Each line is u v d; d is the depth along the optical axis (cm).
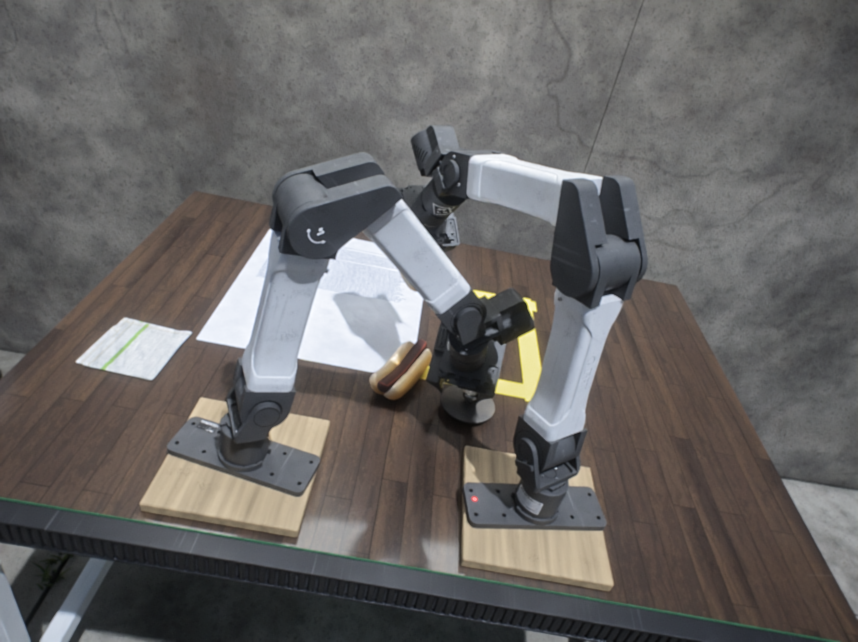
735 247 169.4
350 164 65.5
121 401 89.7
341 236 62.8
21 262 183.0
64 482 77.0
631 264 65.4
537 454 76.9
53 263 182.7
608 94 147.6
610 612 76.3
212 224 137.6
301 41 143.9
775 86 144.9
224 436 77.6
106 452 81.8
